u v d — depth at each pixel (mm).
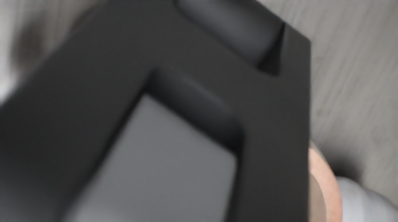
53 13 171
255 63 71
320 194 139
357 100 207
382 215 206
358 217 200
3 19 170
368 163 227
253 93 53
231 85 51
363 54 195
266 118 50
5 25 171
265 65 69
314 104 206
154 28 50
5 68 180
